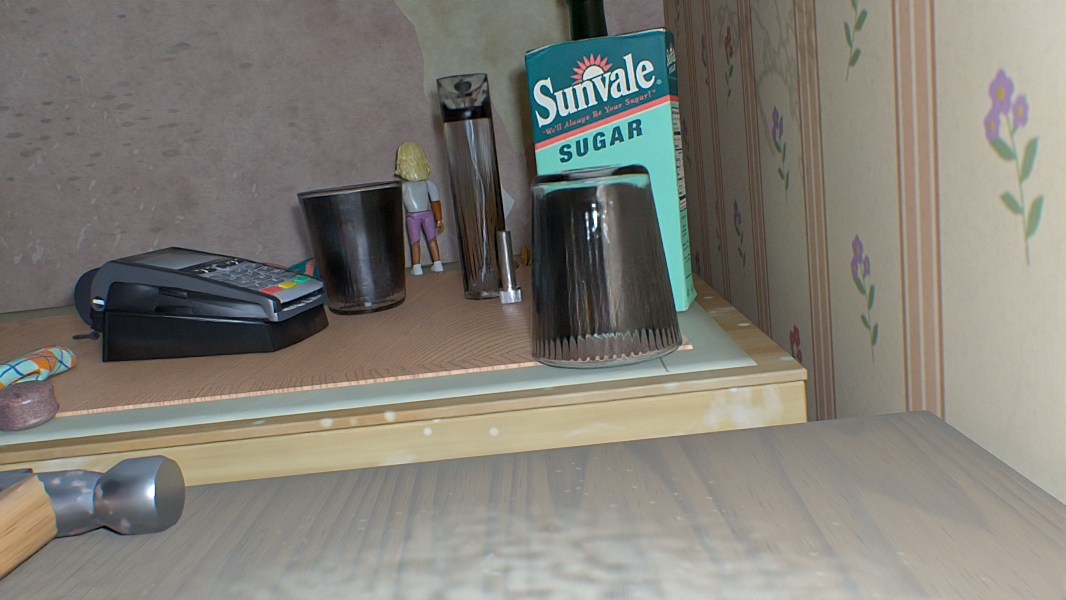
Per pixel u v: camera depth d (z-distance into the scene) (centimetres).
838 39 40.4
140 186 97.1
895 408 38.4
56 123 96.0
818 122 44.6
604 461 31.6
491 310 62.7
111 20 93.8
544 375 44.3
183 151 96.3
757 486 27.9
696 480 29.0
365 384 46.7
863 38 37.3
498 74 93.9
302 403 44.4
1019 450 28.0
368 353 53.3
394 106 94.8
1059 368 25.2
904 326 36.3
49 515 29.0
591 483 29.8
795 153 49.4
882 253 37.9
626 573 23.4
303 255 98.2
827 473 28.3
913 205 34.1
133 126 95.9
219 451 41.7
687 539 24.9
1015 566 21.5
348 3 92.9
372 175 96.3
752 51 56.5
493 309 63.0
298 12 93.2
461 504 29.3
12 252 98.9
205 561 27.2
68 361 58.6
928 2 30.9
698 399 40.6
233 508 31.3
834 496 26.5
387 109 94.9
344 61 94.0
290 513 30.3
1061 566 21.2
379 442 41.4
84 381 55.0
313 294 63.7
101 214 97.8
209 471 41.9
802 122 47.4
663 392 40.5
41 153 96.7
